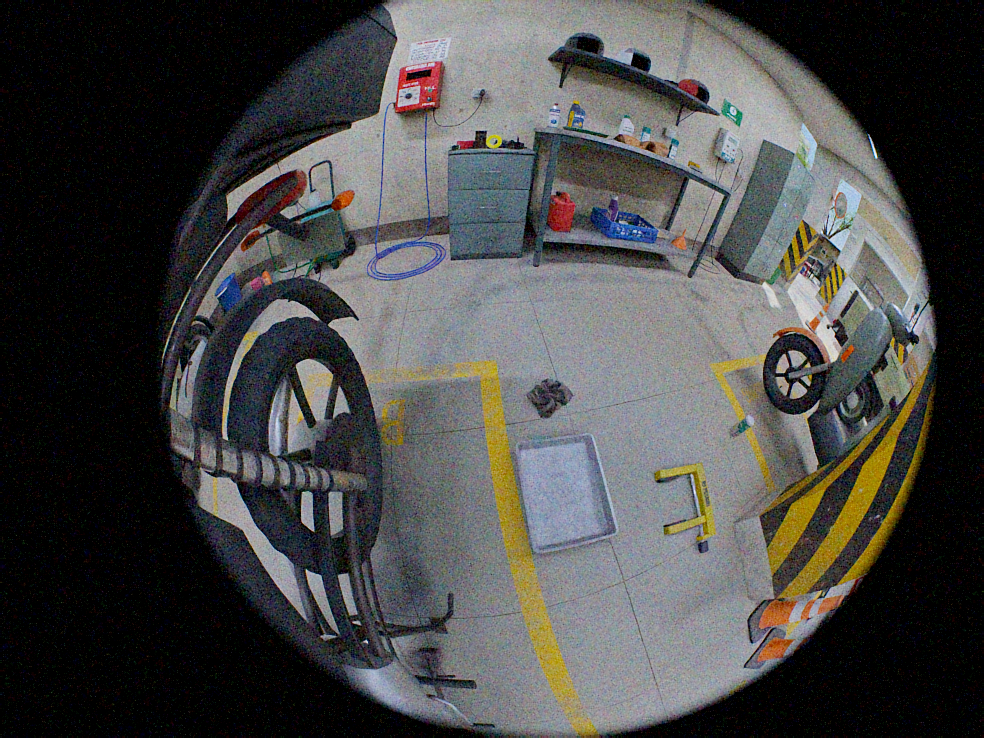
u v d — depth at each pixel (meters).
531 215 1.600
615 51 0.676
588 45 0.613
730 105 0.899
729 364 1.224
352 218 1.308
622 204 1.777
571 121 1.087
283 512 0.164
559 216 1.369
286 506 0.184
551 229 1.468
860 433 0.427
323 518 0.230
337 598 0.140
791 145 1.020
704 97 0.815
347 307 0.500
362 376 0.600
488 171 1.027
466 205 1.178
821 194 1.309
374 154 1.011
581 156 1.412
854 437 0.471
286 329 0.277
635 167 1.513
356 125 0.768
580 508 0.687
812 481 0.424
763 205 1.514
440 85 0.744
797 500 0.398
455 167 0.988
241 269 0.963
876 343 0.313
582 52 0.583
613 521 0.633
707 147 1.324
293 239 0.318
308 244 0.350
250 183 0.493
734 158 1.327
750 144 1.201
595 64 0.723
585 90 0.978
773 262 1.972
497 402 0.893
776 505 0.501
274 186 0.142
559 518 0.659
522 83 0.896
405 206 1.411
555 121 1.056
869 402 0.728
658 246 1.619
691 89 0.752
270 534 0.116
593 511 0.684
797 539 0.326
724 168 1.480
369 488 0.528
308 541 0.189
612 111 1.123
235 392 0.145
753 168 1.425
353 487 0.304
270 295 0.210
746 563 0.496
